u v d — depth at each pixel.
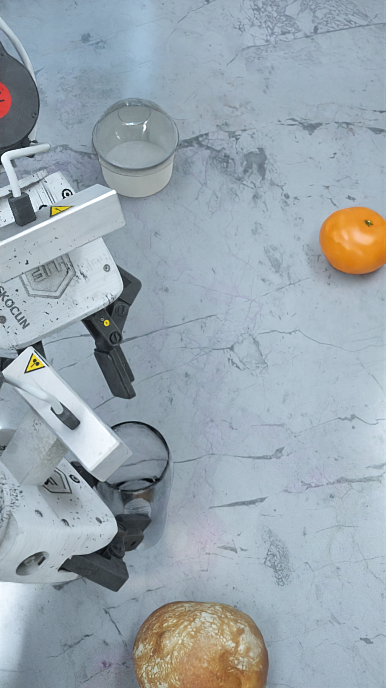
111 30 1.044
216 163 0.946
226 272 0.877
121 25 1.048
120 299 0.665
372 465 0.779
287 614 0.715
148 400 0.807
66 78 1.005
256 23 1.053
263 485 0.768
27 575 0.532
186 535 0.746
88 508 0.570
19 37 1.036
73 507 0.557
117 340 0.656
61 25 1.047
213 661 0.637
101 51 1.027
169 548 0.740
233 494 0.764
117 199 0.570
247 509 0.758
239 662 0.647
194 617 0.658
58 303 0.619
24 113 0.542
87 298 0.628
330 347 0.837
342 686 0.688
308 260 0.886
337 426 0.797
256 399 0.809
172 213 0.912
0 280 0.545
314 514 0.756
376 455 0.784
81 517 0.554
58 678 0.688
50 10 1.059
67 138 0.960
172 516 0.754
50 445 0.526
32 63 1.016
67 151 0.951
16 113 0.540
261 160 0.949
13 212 0.548
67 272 0.622
